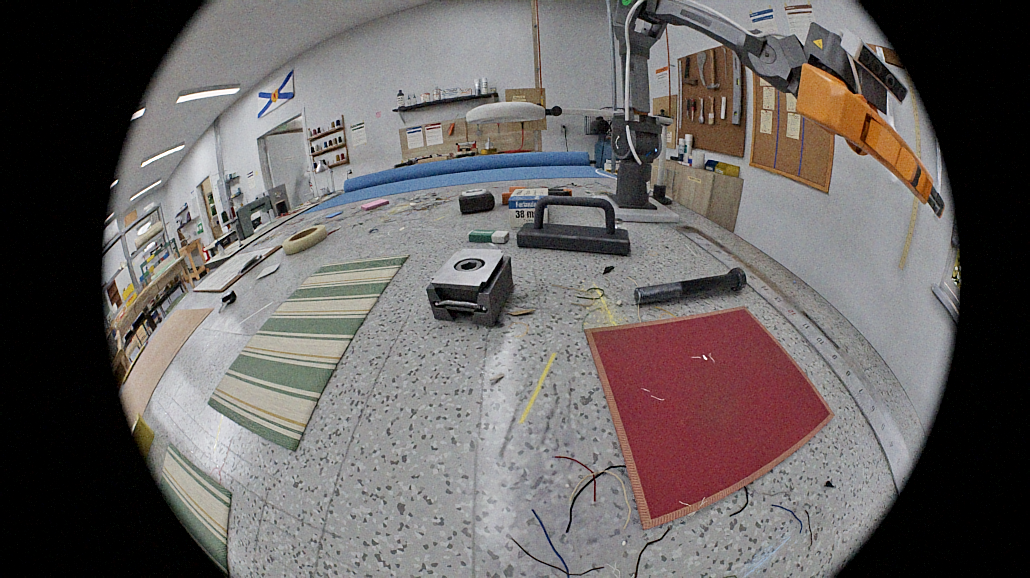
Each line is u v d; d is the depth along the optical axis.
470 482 0.105
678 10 0.200
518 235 0.346
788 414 0.102
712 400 0.130
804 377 0.120
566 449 0.122
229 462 0.062
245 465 0.069
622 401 0.142
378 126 2.483
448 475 0.108
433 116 2.524
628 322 0.212
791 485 0.062
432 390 0.159
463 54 2.175
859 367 0.098
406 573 0.054
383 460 0.110
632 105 0.380
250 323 0.209
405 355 0.187
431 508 0.090
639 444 0.116
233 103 1.594
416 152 2.701
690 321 0.200
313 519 0.063
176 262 1.079
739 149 1.188
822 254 0.728
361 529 0.070
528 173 1.007
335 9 1.151
